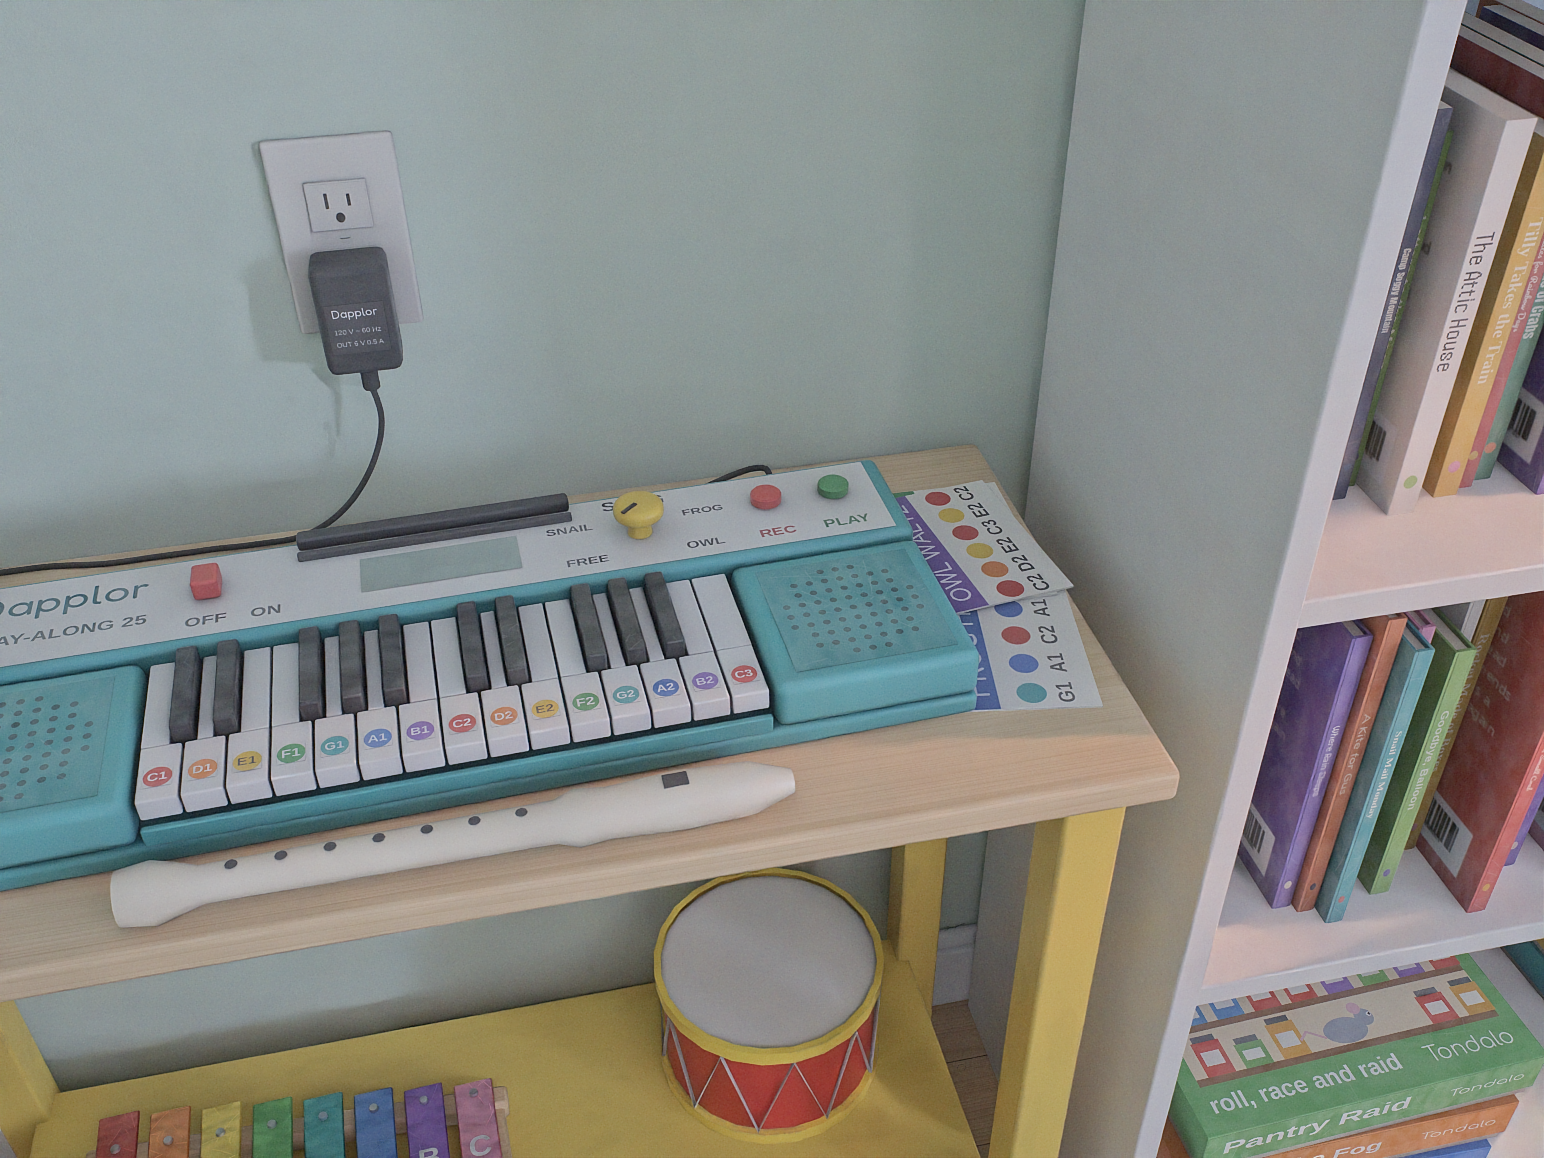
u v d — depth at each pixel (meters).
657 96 0.820
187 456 0.889
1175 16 0.722
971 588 0.851
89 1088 1.130
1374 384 0.744
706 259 0.885
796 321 0.923
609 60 0.803
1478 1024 1.094
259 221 0.814
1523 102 0.701
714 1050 1.032
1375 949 0.920
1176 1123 1.071
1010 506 0.924
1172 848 0.861
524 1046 1.155
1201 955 0.870
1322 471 0.663
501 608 0.768
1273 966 0.911
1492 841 0.906
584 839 0.687
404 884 0.684
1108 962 0.990
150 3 0.738
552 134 0.820
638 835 0.700
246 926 0.666
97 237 0.801
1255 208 0.672
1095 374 0.876
